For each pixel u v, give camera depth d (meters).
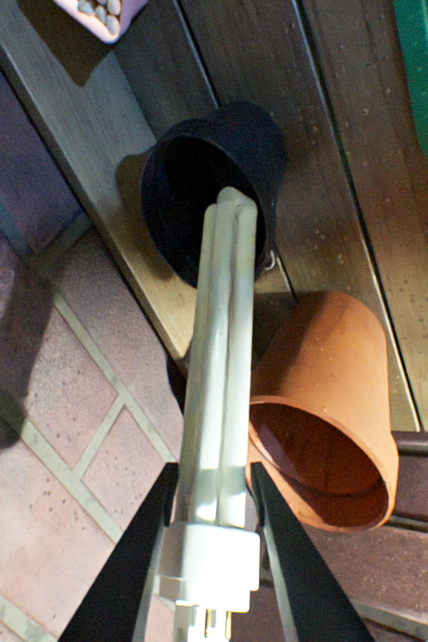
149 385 0.367
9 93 0.288
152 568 0.101
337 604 0.084
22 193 0.289
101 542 0.313
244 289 0.176
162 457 0.375
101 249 0.338
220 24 0.289
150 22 0.313
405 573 0.359
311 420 0.414
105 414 0.327
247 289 0.176
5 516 0.259
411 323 0.352
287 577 0.092
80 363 0.313
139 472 0.349
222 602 0.126
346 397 0.279
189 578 0.122
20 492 0.268
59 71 0.297
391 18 0.240
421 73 0.246
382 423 0.285
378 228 0.318
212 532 0.128
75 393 0.307
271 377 0.301
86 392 0.315
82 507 0.305
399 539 0.380
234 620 0.420
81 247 0.323
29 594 0.267
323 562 0.097
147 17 0.312
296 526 0.112
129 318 0.355
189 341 0.384
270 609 0.406
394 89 0.260
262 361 0.344
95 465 0.316
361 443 0.268
